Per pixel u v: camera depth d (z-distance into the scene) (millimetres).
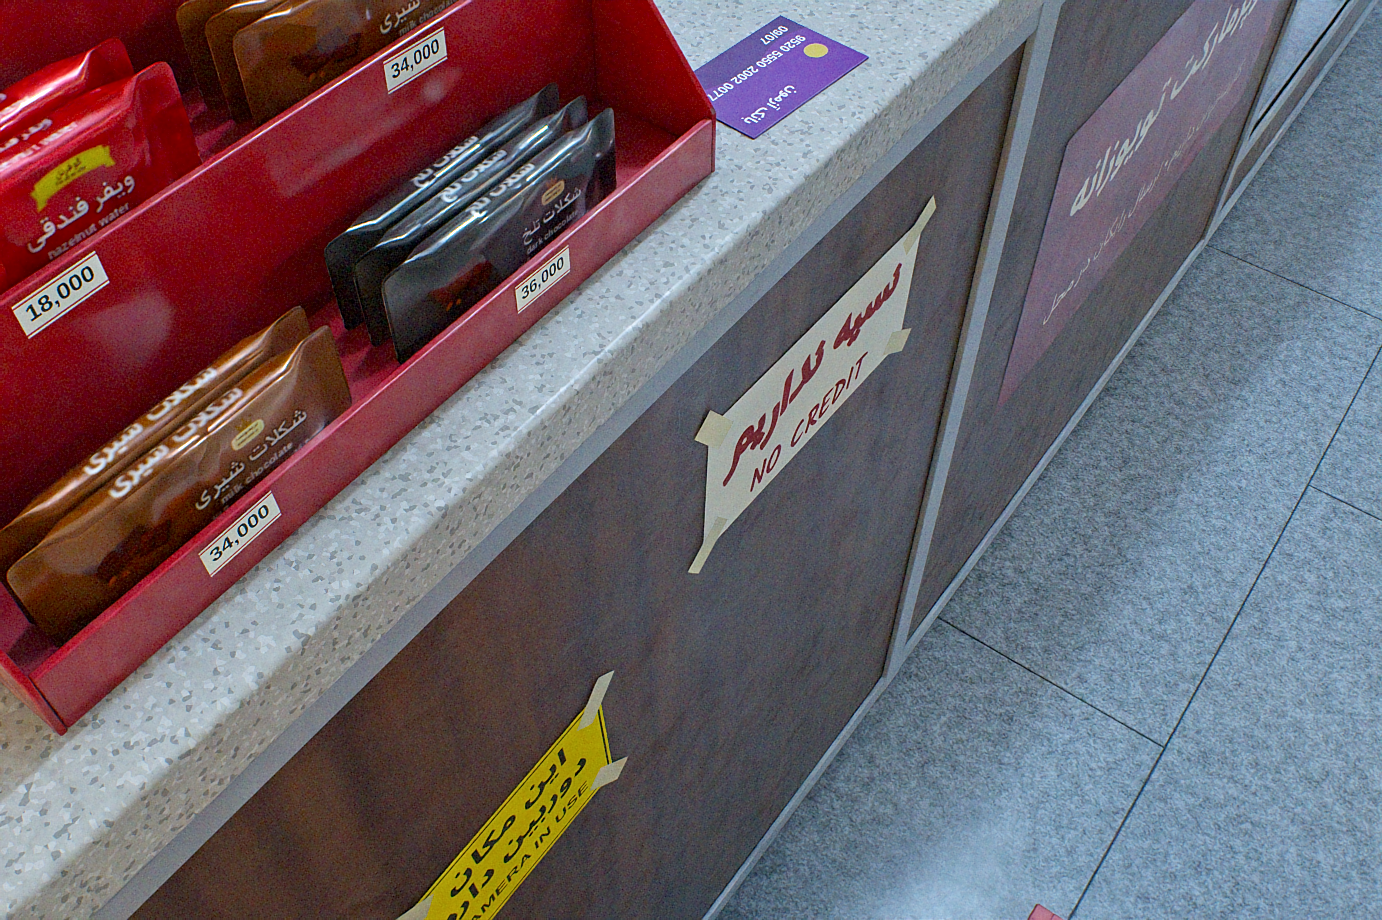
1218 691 1434
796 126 577
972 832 1329
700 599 738
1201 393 1724
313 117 437
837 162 576
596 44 548
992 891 1289
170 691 394
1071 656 1464
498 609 536
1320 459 1652
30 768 377
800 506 812
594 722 689
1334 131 2101
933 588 1313
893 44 620
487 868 661
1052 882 1295
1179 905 1279
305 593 417
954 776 1369
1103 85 942
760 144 569
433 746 545
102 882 378
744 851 1161
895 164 656
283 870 489
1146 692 1434
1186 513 1594
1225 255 1902
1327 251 1909
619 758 753
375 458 451
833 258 660
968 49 645
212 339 446
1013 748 1390
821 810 1345
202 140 445
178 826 397
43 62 412
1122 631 1485
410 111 475
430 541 442
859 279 707
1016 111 784
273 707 410
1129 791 1358
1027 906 1279
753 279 562
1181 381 1738
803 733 1130
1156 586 1525
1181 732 1402
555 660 609
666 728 800
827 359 723
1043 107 842
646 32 526
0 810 368
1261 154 1857
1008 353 1093
